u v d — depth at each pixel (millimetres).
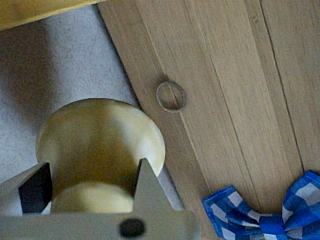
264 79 214
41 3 163
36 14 160
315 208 232
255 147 246
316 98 201
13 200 126
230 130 251
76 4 181
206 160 282
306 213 236
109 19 263
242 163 261
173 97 267
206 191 303
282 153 235
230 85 231
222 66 227
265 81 215
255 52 208
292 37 191
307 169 230
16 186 129
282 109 218
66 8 175
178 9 224
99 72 279
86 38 271
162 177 336
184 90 257
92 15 279
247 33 205
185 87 255
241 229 280
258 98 224
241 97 231
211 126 260
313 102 204
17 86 218
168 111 273
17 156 214
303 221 239
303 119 213
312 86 199
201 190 306
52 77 241
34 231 66
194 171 298
